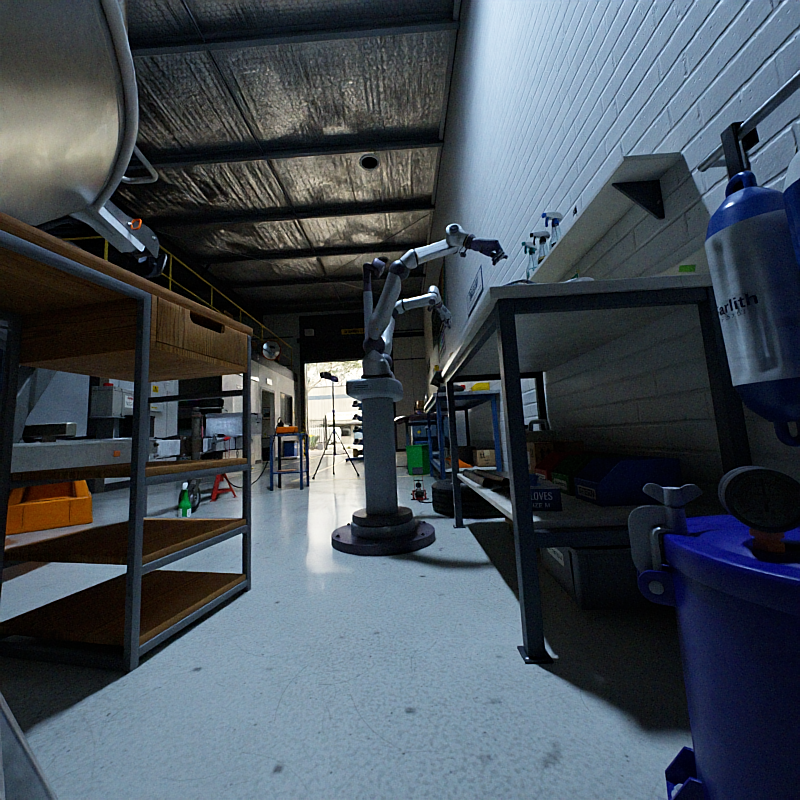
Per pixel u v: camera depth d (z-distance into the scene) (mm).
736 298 755
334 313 13846
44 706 764
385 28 4118
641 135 1240
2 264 814
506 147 2698
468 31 3735
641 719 655
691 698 427
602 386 1564
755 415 888
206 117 5291
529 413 2499
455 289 5465
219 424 3854
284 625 1054
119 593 1183
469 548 1678
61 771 606
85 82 1365
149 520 1387
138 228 2451
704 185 999
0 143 1262
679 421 1135
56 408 4725
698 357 1049
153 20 4046
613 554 1069
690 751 462
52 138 1433
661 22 1124
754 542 379
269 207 7507
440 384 8252
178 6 3920
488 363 1821
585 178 1614
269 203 7363
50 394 4751
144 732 681
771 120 815
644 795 521
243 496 1349
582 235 1478
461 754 602
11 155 1338
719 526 451
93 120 1525
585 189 1619
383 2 3985
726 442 893
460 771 571
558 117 1842
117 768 606
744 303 743
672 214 1120
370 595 1227
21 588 1446
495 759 589
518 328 1227
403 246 9421
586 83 1566
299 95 4992
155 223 7855
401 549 1649
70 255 804
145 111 5129
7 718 348
